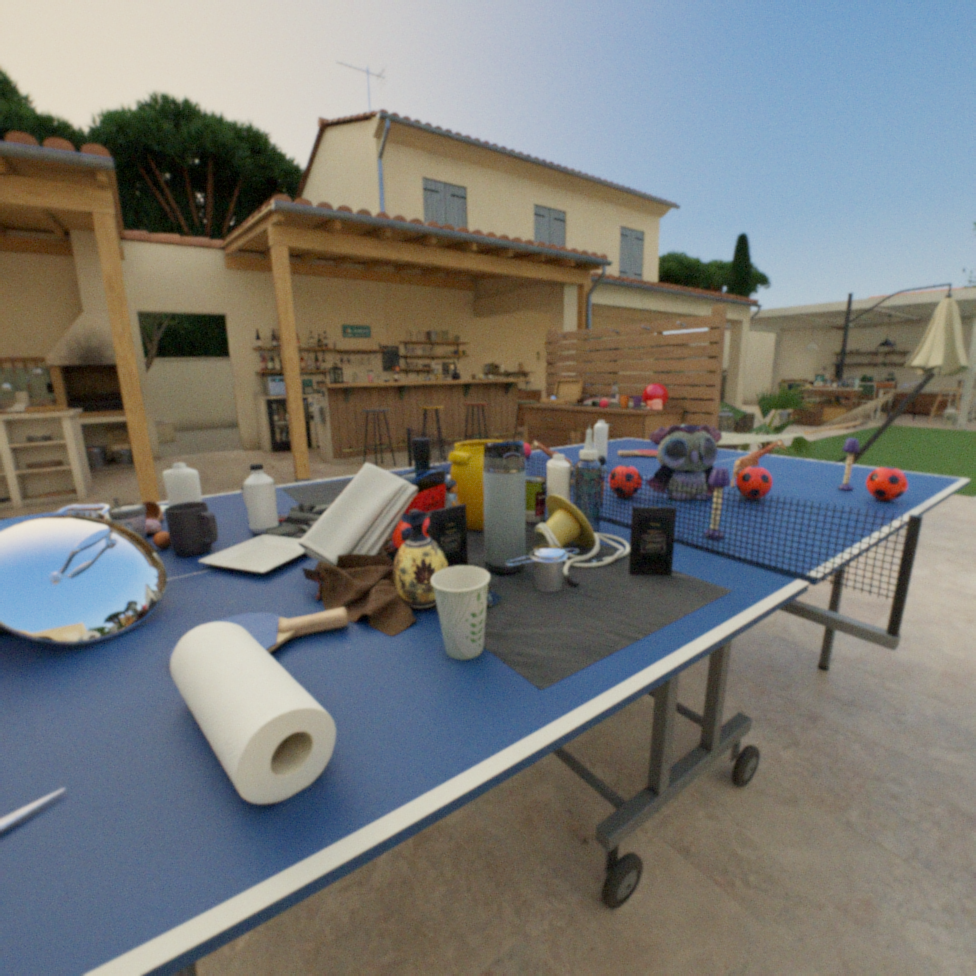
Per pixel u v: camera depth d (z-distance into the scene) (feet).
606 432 6.724
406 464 21.002
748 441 12.732
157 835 1.295
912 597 7.828
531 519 4.070
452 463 3.886
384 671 2.052
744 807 4.103
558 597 2.705
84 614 2.247
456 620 2.059
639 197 38.781
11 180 10.984
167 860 1.224
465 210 31.258
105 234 12.217
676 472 4.779
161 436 29.949
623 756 4.725
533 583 2.895
